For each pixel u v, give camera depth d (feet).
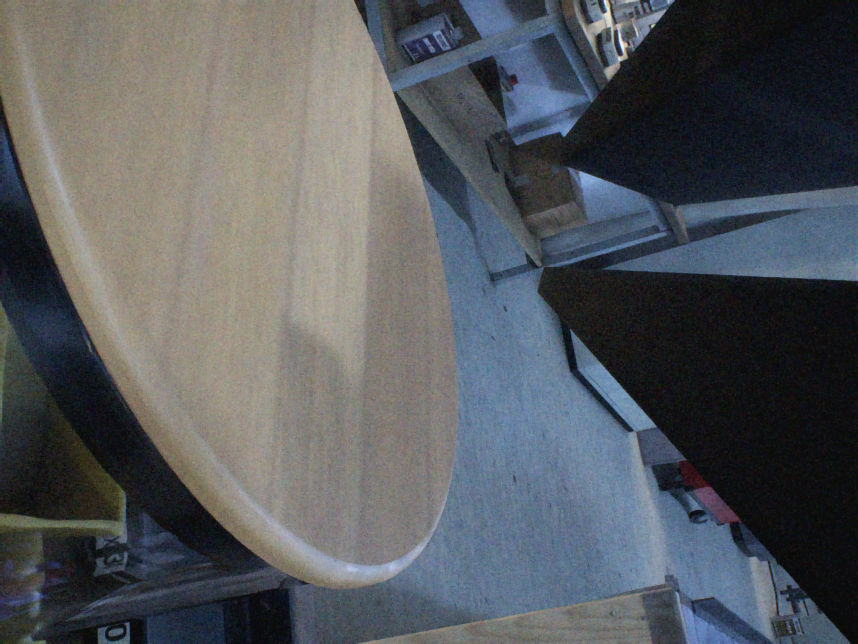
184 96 0.390
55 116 0.316
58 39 0.328
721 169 0.214
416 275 0.568
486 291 15.478
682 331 0.165
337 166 0.507
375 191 0.545
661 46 0.188
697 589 24.659
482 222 16.275
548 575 14.540
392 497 0.463
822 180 0.213
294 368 0.412
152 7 0.386
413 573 10.513
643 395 0.172
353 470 0.435
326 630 8.663
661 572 21.479
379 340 0.497
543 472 15.669
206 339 0.359
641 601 6.331
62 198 0.314
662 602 6.282
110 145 0.338
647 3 13.302
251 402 0.375
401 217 0.570
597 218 18.777
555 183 15.091
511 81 13.963
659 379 0.168
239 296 0.387
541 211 15.050
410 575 10.436
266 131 0.445
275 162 0.445
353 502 0.427
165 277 0.346
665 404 0.165
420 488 0.495
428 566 10.896
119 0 0.366
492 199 13.961
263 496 0.366
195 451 0.340
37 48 0.317
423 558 10.834
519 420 15.259
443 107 12.637
